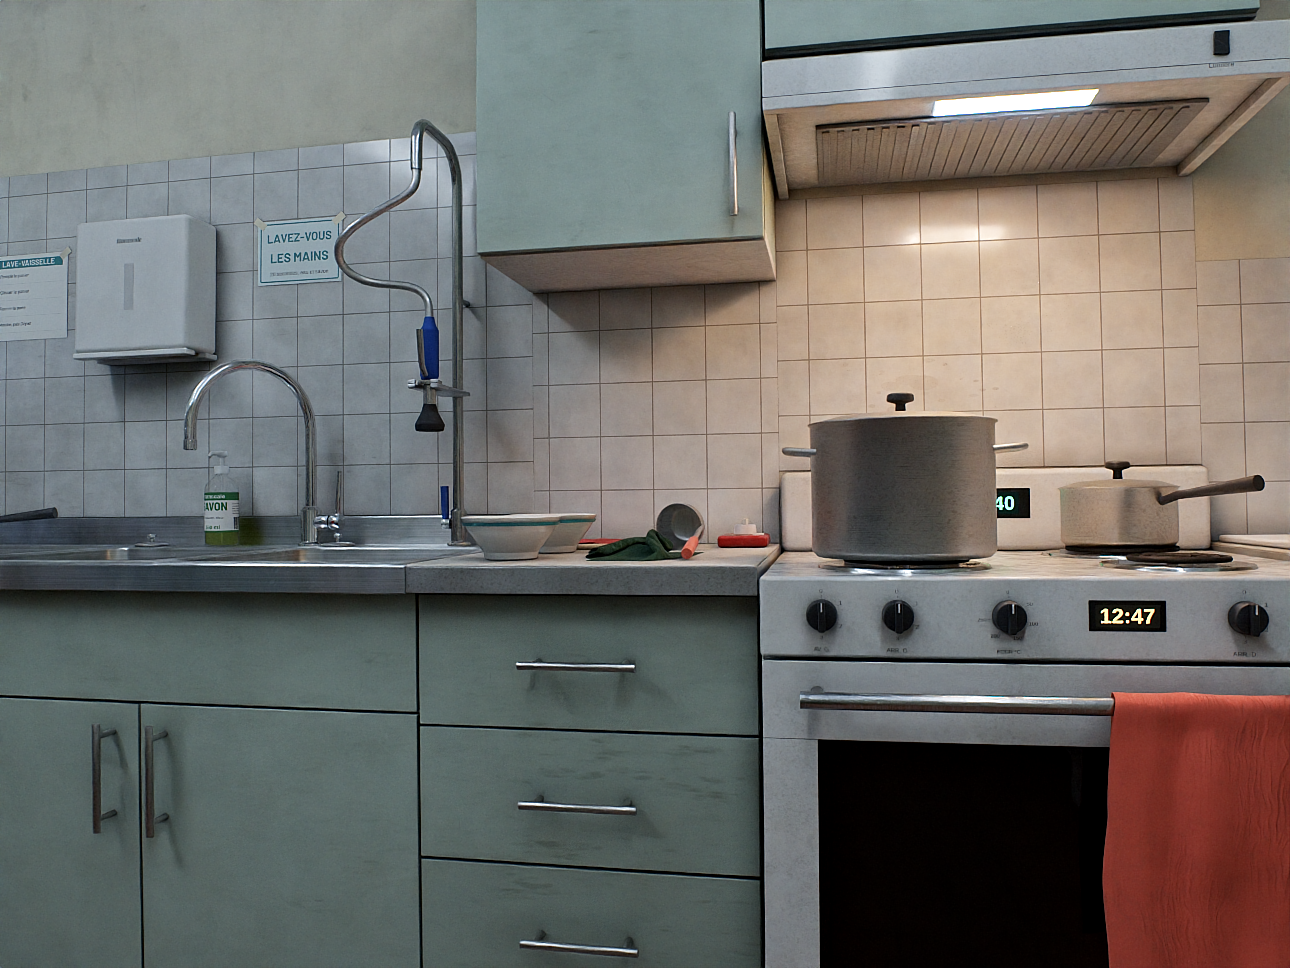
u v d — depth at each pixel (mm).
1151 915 1103
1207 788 1092
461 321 1976
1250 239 1759
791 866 1248
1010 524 1773
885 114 1543
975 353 1845
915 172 1798
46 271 2232
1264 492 1744
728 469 1928
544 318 2005
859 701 1178
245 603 1485
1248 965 1089
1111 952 1117
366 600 1448
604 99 1655
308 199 2112
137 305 2061
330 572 1415
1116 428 1794
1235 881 1092
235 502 2053
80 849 1531
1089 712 1130
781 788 1253
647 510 1956
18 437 2239
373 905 1435
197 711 1497
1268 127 1757
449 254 2048
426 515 2046
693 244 1641
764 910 1372
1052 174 1827
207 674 1495
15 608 1564
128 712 1520
